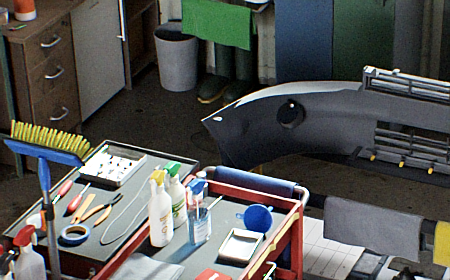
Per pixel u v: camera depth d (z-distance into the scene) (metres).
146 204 4.383
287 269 4.599
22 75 5.805
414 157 4.921
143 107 6.682
